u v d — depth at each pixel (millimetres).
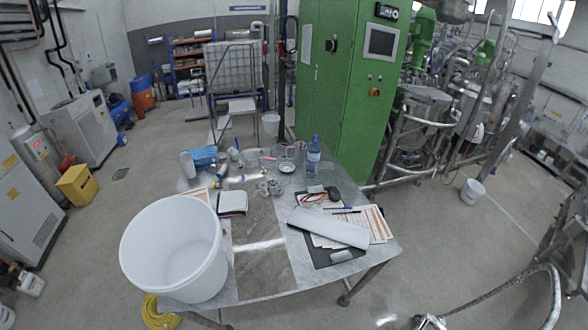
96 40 2673
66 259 1172
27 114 1315
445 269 1421
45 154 1358
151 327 930
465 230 1763
